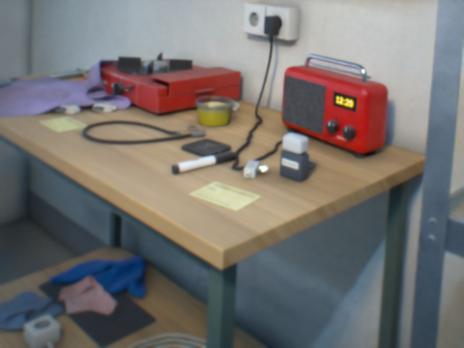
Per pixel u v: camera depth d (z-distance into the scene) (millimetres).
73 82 1670
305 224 895
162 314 1626
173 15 1811
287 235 864
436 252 690
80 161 1056
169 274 1876
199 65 1730
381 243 1303
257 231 821
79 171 1026
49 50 2413
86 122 1300
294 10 1427
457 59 663
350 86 1157
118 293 1712
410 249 1252
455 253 677
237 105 1480
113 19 2056
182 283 1829
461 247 672
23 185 2589
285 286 1516
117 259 1906
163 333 1544
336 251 1394
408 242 1255
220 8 1655
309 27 1427
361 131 1136
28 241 2409
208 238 792
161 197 918
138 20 1947
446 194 678
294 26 1434
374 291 1321
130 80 1440
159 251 1910
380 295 1310
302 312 1478
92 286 1690
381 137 1170
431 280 696
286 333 1520
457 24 661
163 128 1288
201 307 1669
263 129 1323
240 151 1161
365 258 1335
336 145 1235
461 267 1171
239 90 1560
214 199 919
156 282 1784
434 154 687
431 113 688
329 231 1407
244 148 1181
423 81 1216
